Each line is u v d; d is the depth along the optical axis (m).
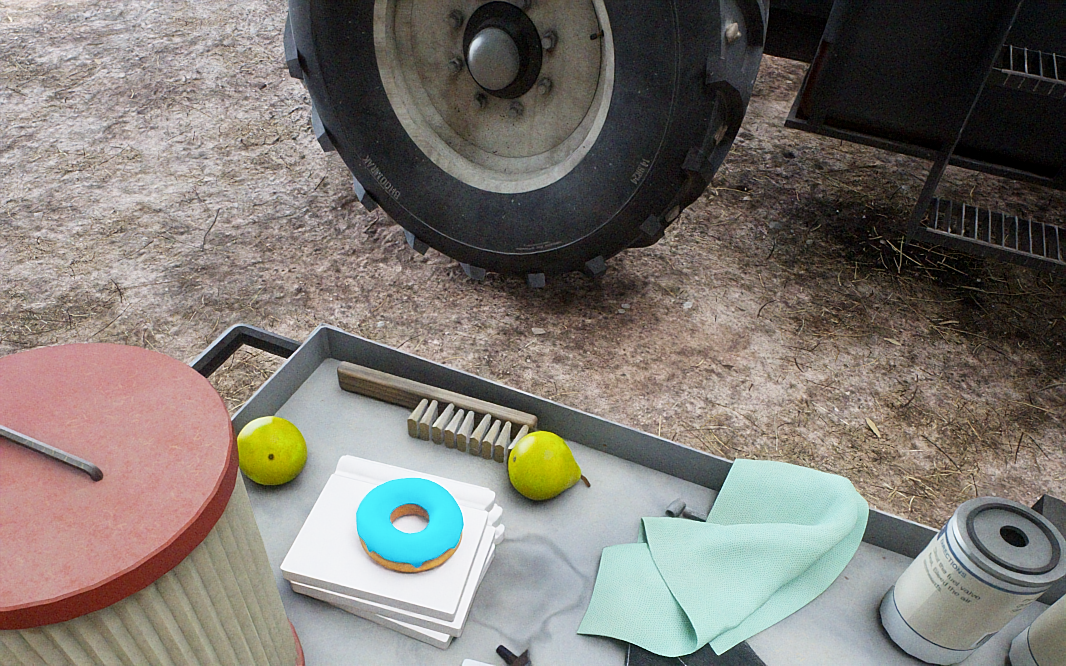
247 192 2.674
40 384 0.439
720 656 0.666
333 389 0.871
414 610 0.650
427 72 2.017
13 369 0.446
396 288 2.361
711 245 2.615
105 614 0.381
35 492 0.389
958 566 0.597
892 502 1.900
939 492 1.931
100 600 0.364
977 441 2.058
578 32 1.795
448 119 2.090
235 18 3.685
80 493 0.390
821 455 1.993
